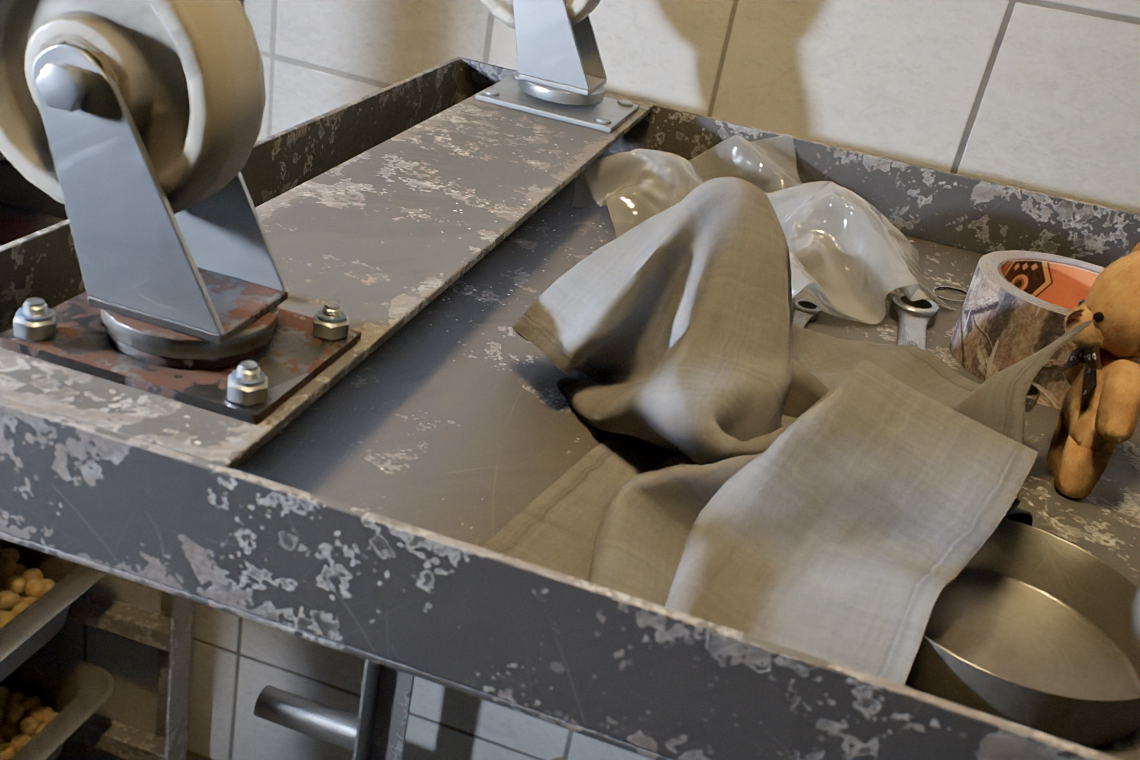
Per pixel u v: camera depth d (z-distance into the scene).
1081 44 0.906
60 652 1.499
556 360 0.545
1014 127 0.941
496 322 0.644
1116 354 0.548
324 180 0.642
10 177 1.236
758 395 0.491
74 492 0.406
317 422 0.521
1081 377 0.565
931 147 0.964
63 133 0.407
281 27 1.085
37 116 0.423
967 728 0.341
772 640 0.416
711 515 0.455
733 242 0.520
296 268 0.534
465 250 0.587
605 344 0.569
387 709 1.251
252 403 0.414
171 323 0.425
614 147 0.936
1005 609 0.482
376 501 0.475
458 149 0.732
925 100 0.951
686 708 0.368
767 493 0.454
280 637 1.385
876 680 0.346
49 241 0.527
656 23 0.987
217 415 0.414
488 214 0.639
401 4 1.044
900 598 0.427
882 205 0.895
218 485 0.387
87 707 1.350
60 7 0.403
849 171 0.892
